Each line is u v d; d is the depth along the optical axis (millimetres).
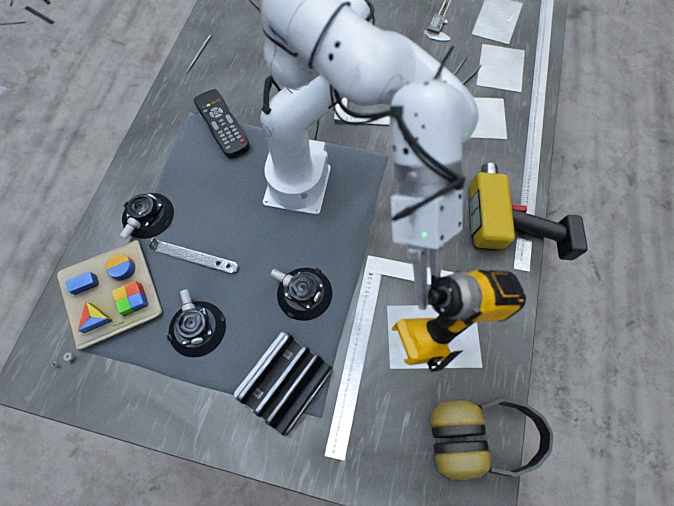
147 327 961
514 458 861
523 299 618
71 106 2323
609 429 1715
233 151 1095
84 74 2403
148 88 2362
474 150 1124
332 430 880
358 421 889
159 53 2453
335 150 1125
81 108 2318
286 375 875
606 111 2276
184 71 1231
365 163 1109
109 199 1083
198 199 1076
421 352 669
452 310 569
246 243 1032
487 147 1127
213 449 872
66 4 2603
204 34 1281
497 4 1312
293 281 948
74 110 2313
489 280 598
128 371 930
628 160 2165
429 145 507
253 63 1239
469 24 1285
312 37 542
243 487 1654
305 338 948
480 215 982
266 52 649
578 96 2313
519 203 1067
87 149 2222
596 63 2395
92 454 1701
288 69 638
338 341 945
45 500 1644
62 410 902
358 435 879
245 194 1080
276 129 836
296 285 944
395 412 894
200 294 987
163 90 1207
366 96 534
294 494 1644
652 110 2275
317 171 1014
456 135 515
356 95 536
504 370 923
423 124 500
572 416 1734
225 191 1084
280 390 900
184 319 919
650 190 2102
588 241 2008
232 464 862
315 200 1056
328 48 534
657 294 1913
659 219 2046
